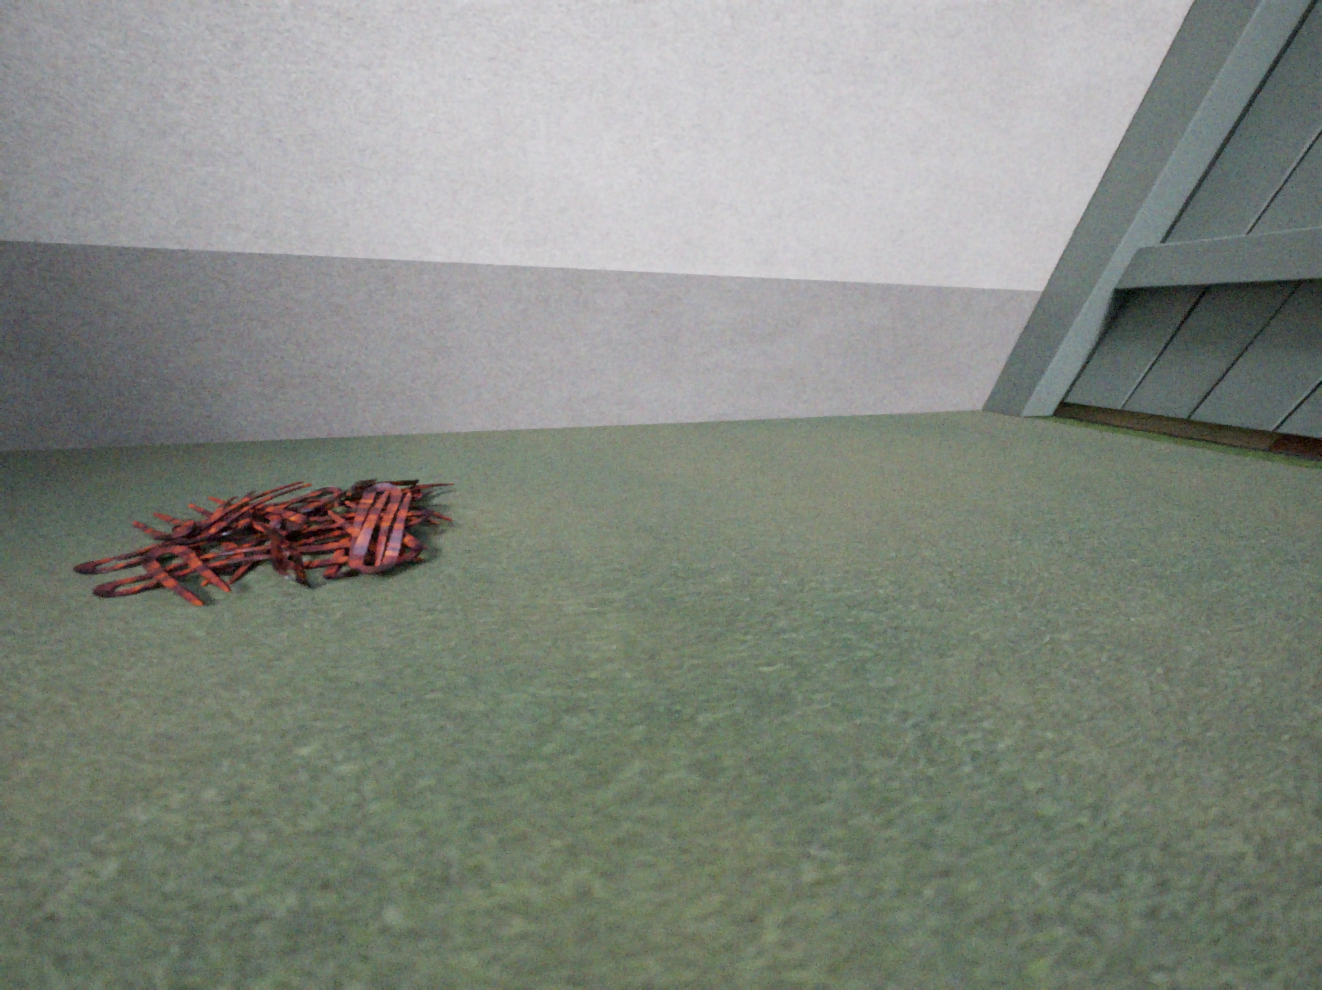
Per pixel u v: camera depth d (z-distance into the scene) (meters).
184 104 0.453
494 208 0.567
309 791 0.173
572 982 0.124
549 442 0.673
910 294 0.790
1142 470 0.591
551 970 0.127
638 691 0.223
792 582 0.320
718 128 0.579
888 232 0.716
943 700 0.221
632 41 0.510
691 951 0.131
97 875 0.146
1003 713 0.214
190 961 0.127
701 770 0.184
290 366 0.610
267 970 0.126
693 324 0.721
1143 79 0.679
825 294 0.749
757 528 0.403
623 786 0.177
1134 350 0.816
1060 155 0.715
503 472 0.538
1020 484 0.529
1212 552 0.374
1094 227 0.773
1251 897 0.146
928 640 0.263
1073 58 0.637
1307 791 0.180
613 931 0.135
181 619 0.269
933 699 0.221
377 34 0.458
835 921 0.138
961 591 0.312
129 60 0.428
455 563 0.336
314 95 0.472
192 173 0.482
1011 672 0.240
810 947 0.132
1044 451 0.674
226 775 0.179
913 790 0.178
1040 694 0.226
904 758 0.191
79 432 0.592
